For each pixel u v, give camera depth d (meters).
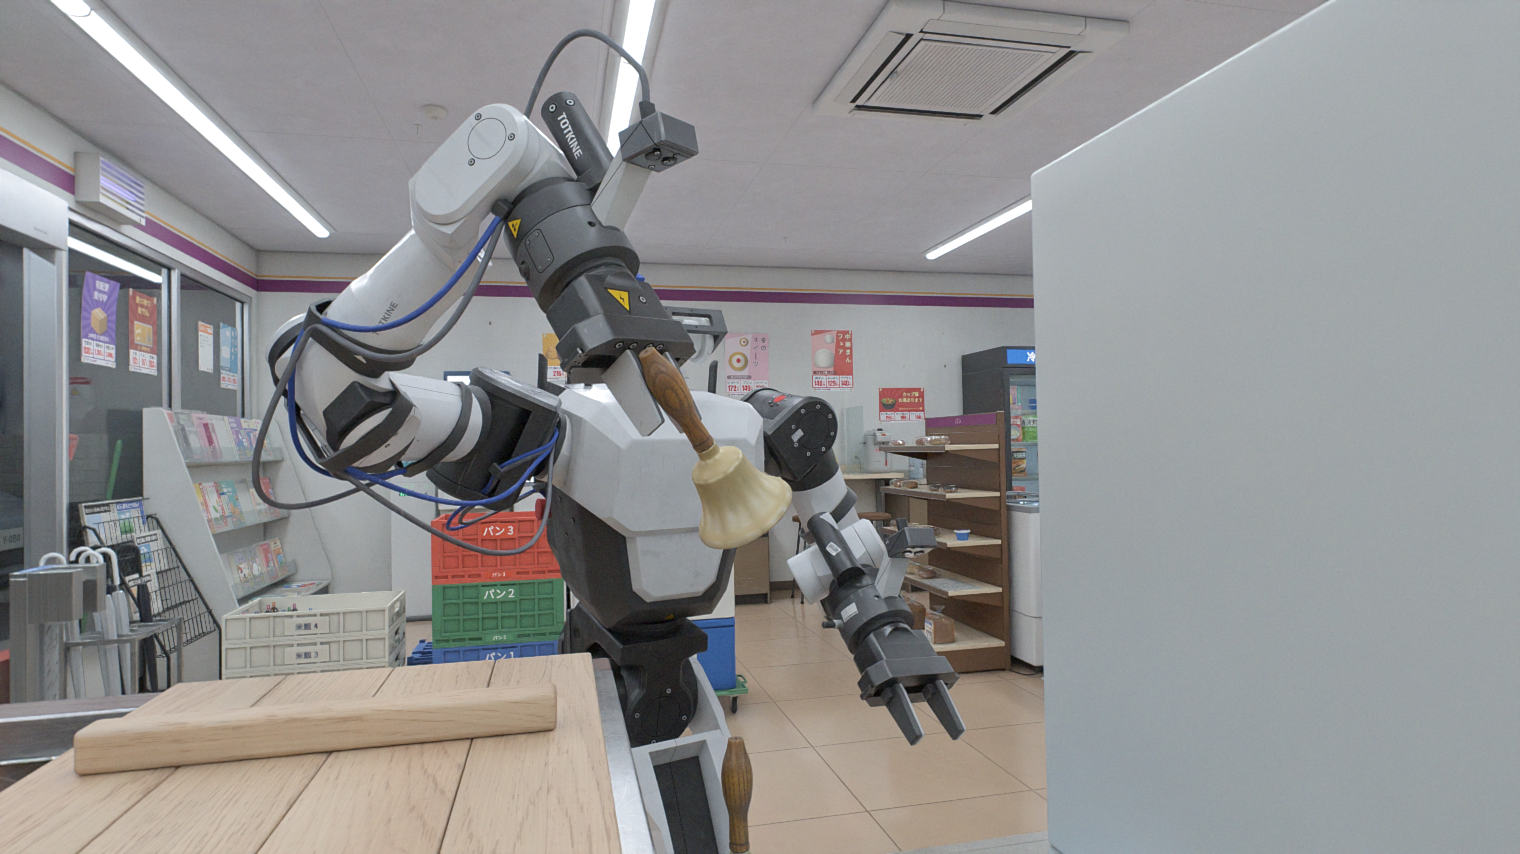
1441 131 0.365
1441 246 0.366
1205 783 0.505
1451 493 0.363
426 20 2.838
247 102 3.470
